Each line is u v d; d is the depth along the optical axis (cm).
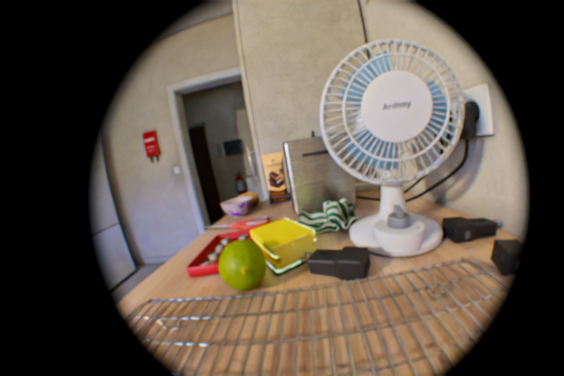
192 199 221.7
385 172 29.2
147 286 26.5
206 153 382.8
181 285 26.2
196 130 372.7
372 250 27.5
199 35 184.2
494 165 27.9
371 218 33.1
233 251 21.7
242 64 70.0
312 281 23.8
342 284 20.2
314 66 70.6
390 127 21.3
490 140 27.9
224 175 391.4
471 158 33.0
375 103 21.1
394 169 28.5
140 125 203.2
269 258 28.2
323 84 72.1
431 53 21.4
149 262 239.4
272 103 73.3
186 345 14.4
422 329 14.6
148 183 218.1
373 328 14.2
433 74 38.5
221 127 371.3
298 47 69.0
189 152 219.3
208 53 189.3
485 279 17.9
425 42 37.9
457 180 37.8
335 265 23.2
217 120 368.2
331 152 27.7
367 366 12.6
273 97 72.9
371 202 53.5
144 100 197.2
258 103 73.2
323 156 46.6
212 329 17.9
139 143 207.7
